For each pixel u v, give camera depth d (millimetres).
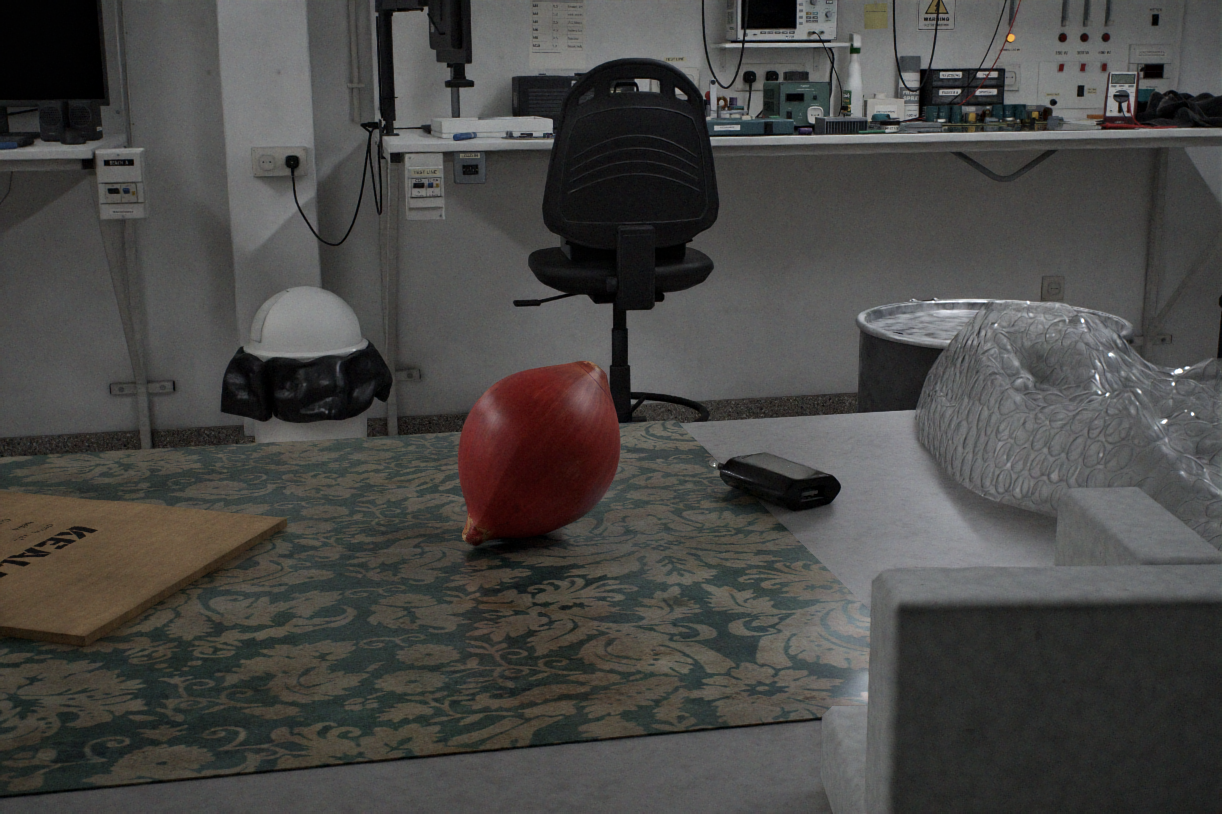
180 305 4505
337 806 431
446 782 445
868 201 4858
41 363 4465
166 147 4394
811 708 491
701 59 4580
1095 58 4827
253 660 533
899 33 4683
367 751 463
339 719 485
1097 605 338
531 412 634
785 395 4955
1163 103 4310
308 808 430
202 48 4351
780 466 721
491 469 635
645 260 3584
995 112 4515
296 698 501
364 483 751
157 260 4462
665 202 3578
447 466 781
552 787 441
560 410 635
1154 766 346
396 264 4181
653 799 434
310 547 654
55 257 4404
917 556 640
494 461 634
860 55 4675
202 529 667
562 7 4461
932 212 4910
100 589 593
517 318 4718
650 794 437
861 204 4855
